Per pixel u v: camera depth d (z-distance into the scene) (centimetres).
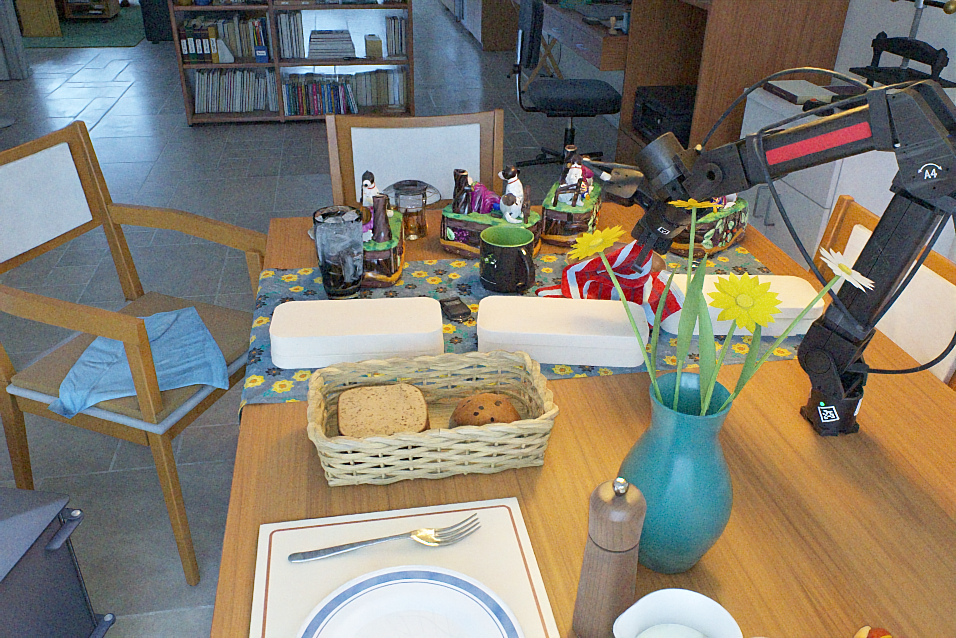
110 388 159.6
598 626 71.3
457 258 146.8
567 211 148.6
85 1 797.2
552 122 509.8
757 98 246.5
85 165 183.0
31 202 172.4
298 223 160.3
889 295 92.1
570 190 148.8
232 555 82.2
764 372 114.3
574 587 79.1
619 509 65.4
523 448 92.6
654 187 106.5
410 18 477.0
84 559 181.0
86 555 182.0
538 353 114.4
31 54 671.1
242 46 487.2
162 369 166.3
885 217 87.4
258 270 178.1
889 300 89.0
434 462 94.4
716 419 71.3
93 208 186.4
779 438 100.8
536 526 86.5
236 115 492.4
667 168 104.7
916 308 129.6
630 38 336.3
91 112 513.8
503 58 686.8
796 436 101.2
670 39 339.4
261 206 373.8
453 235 146.4
